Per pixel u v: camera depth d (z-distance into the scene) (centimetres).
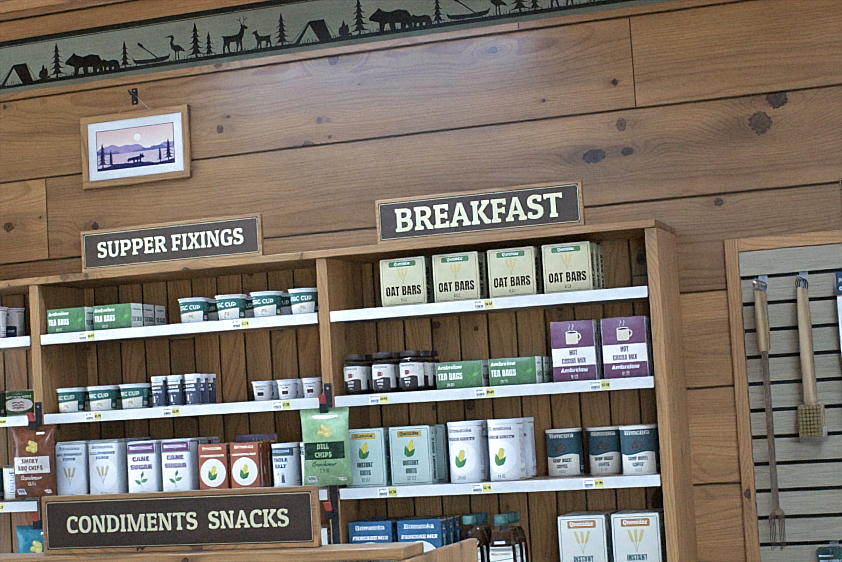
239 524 329.0
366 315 487.1
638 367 461.2
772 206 478.6
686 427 478.6
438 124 514.1
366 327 517.6
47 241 558.6
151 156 545.4
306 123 529.0
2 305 562.2
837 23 475.1
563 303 467.7
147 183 547.0
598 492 490.4
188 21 545.0
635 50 494.6
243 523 328.7
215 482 502.5
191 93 543.3
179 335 526.3
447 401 507.5
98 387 518.2
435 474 483.0
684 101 488.8
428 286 486.0
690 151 487.5
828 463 467.5
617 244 492.5
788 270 474.1
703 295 483.9
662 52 491.8
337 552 316.3
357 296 514.2
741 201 481.7
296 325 508.4
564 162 500.1
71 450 520.1
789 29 479.7
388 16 521.5
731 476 478.4
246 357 530.8
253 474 498.3
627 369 462.2
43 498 344.2
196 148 541.6
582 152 498.4
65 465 520.2
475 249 495.3
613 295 462.9
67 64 559.5
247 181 534.9
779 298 474.6
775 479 466.5
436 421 508.4
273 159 532.2
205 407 503.0
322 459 483.1
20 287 532.3
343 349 499.8
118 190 550.5
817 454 468.7
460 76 512.6
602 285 479.3
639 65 493.9
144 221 546.6
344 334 501.6
